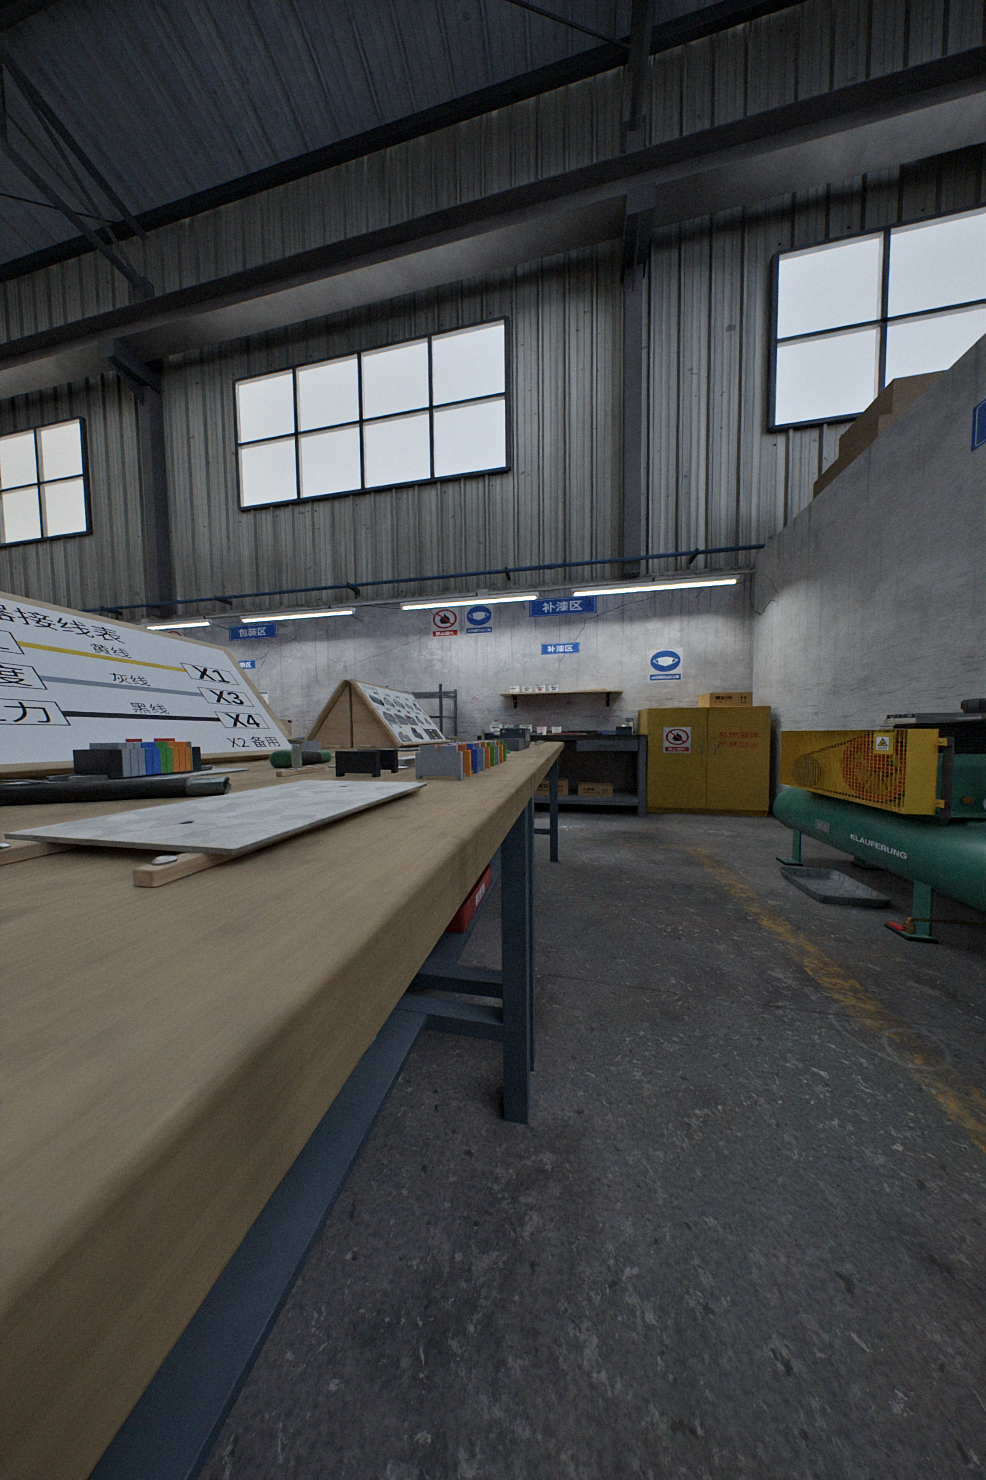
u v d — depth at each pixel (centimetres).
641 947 113.4
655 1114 63.7
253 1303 31.8
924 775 112.9
